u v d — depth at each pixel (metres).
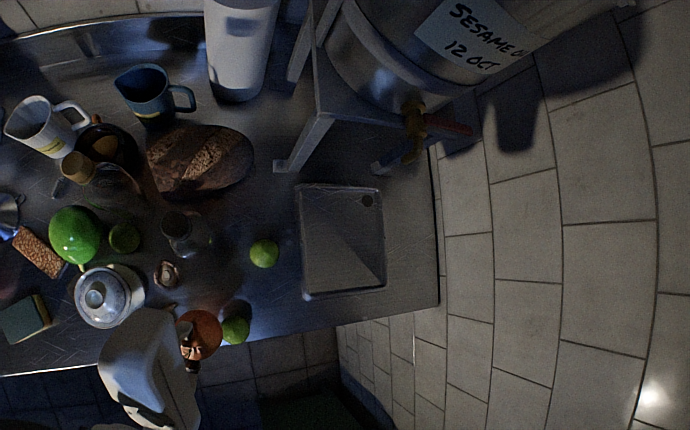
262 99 0.455
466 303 0.598
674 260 0.211
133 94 0.325
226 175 0.407
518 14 0.125
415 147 0.290
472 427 0.608
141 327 0.194
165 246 0.424
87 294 0.300
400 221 0.606
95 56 0.306
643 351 0.257
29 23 0.173
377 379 1.101
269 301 0.510
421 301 0.653
